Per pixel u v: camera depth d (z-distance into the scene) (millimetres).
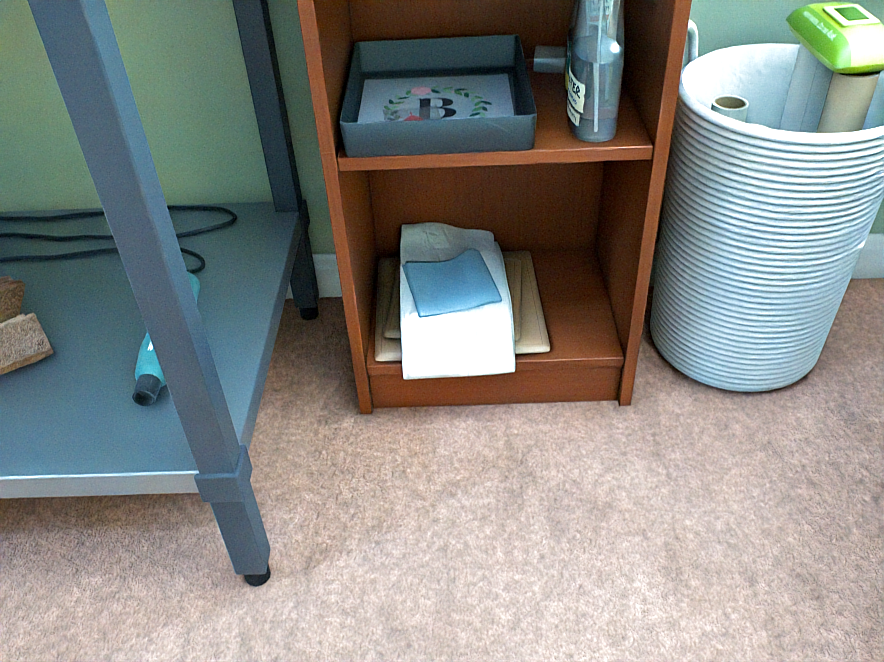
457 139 928
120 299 1096
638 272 1049
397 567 1010
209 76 1197
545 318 1224
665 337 1244
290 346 1345
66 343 1028
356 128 917
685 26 845
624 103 1027
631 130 970
